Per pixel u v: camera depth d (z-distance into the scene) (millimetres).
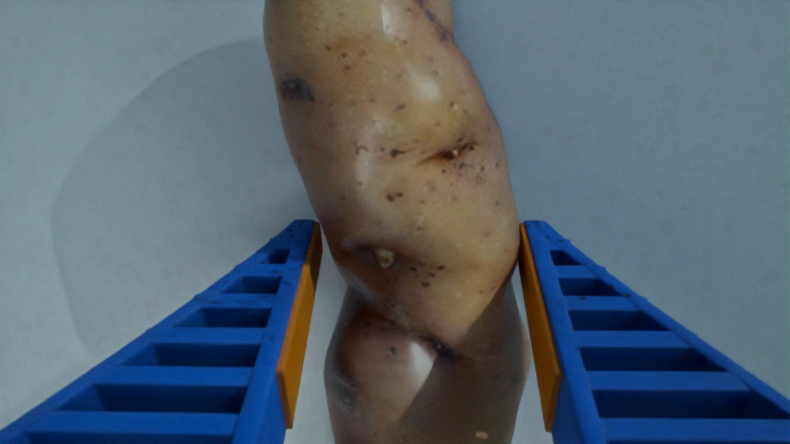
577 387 91
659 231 146
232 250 151
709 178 144
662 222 146
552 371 96
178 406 95
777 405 88
